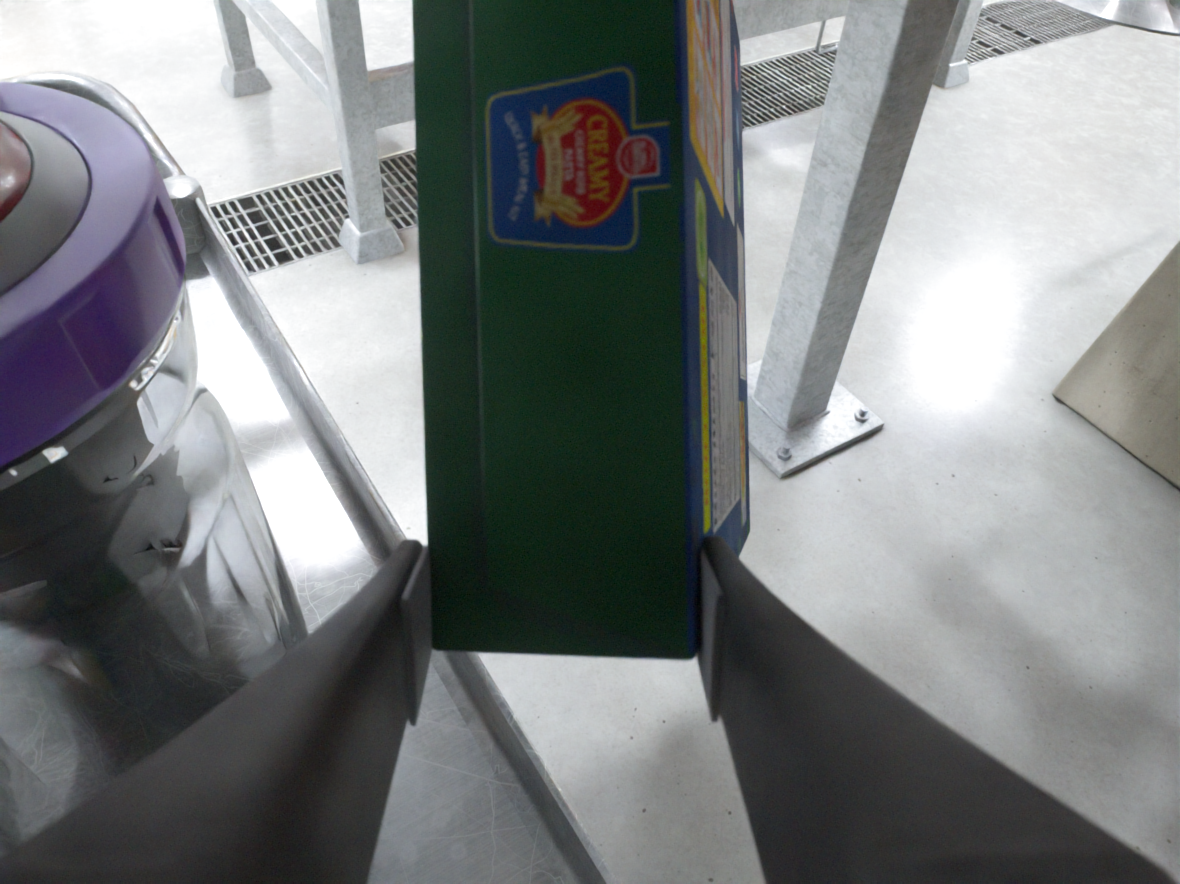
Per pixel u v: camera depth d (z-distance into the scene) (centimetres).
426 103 12.4
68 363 13.4
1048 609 117.8
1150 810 100.0
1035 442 138.5
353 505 38.3
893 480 132.2
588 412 12.1
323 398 139.5
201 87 206.6
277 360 43.4
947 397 144.7
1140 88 224.9
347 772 8.2
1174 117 214.8
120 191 15.1
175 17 232.3
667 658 12.0
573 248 12.0
